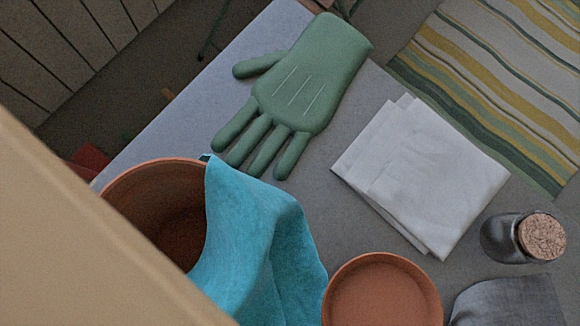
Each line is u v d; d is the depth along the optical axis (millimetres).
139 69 1425
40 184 76
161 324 71
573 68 1504
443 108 1442
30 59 1111
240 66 517
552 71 1498
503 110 1453
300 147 498
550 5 1561
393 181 499
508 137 1431
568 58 1512
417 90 1454
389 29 1509
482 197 497
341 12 987
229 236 366
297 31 548
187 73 1431
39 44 1100
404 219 480
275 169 496
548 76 1493
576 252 500
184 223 479
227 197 364
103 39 1293
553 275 492
